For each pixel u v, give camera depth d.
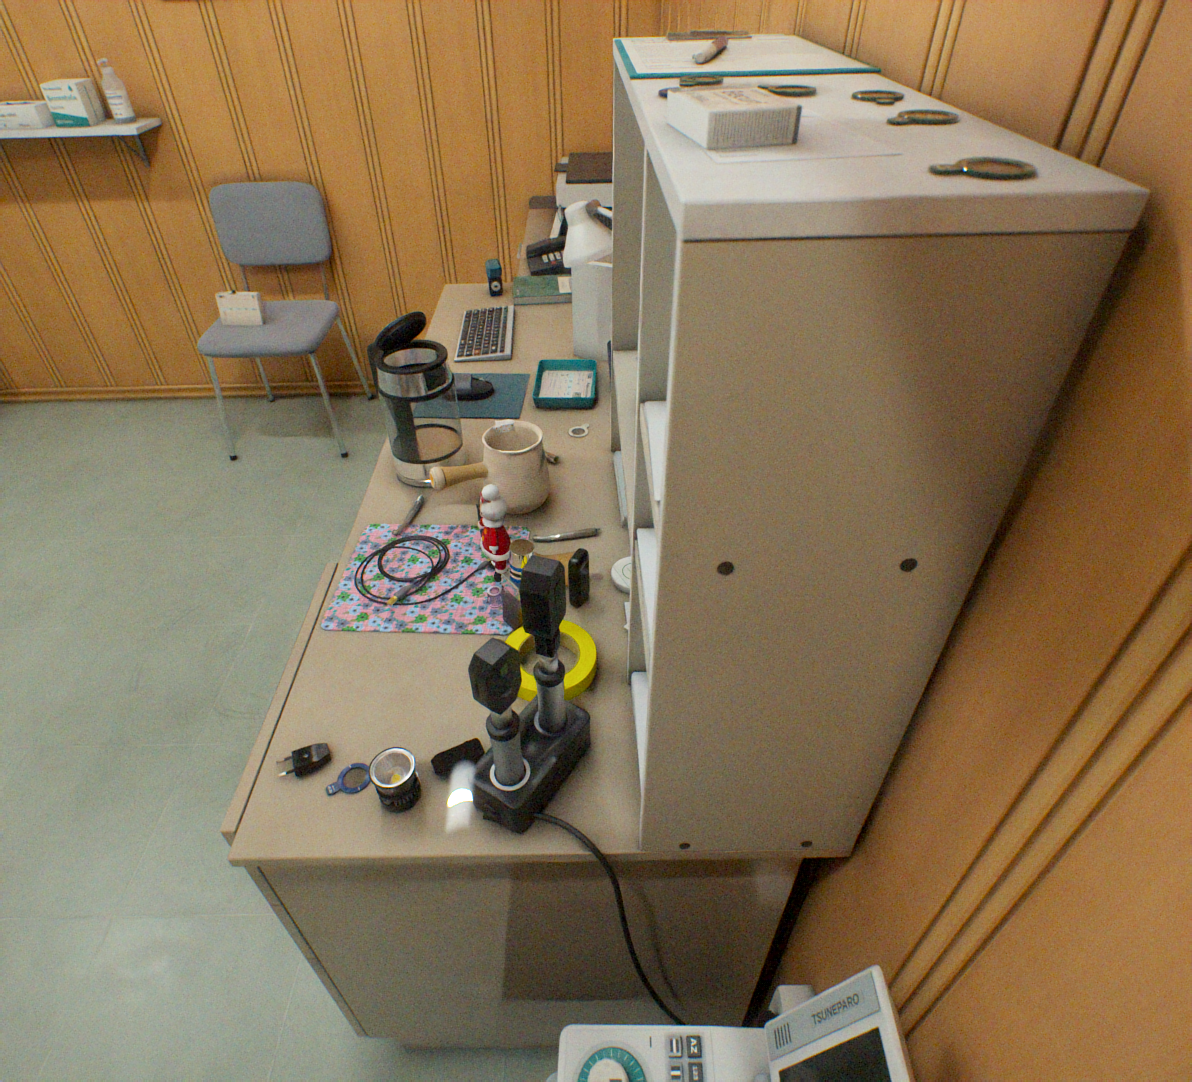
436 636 0.973
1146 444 0.354
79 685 1.883
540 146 2.488
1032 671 0.449
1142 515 0.358
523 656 0.940
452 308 1.856
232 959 1.363
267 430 2.867
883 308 0.370
